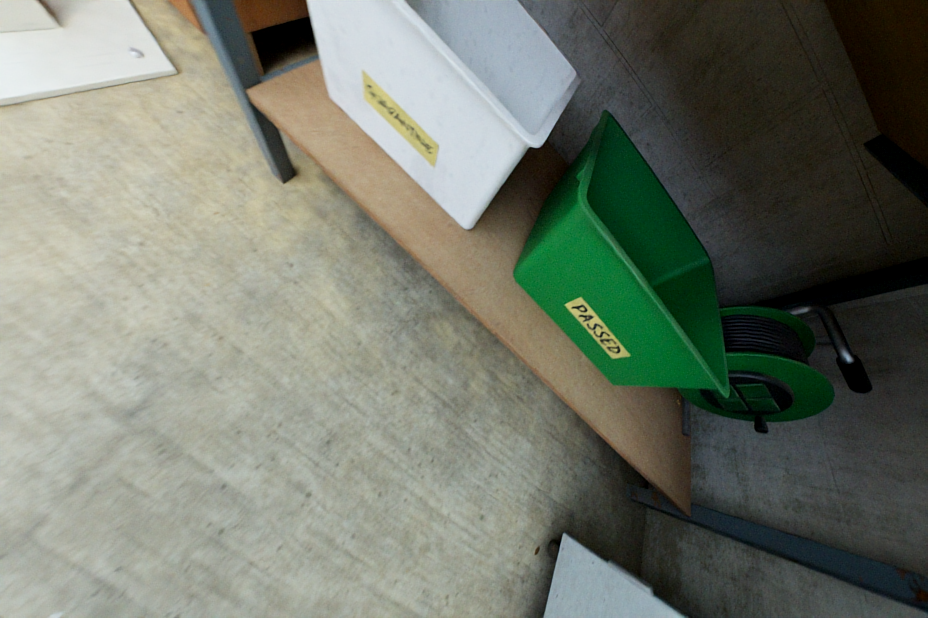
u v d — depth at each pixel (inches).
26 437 10.07
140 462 11.85
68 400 11.09
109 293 12.95
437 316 23.40
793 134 16.90
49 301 11.61
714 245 25.60
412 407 20.04
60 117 13.70
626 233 21.81
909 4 5.75
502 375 24.91
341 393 17.86
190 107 17.80
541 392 26.61
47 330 11.31
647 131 22.52
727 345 17.93
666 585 23.48
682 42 17.30
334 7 10.66
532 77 17.64
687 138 21.06
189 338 14.34
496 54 17.76
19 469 9.71
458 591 17.54
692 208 24.58
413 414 19.92
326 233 20.55
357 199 14.87
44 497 9.88
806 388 14.94
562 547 19.13
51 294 11.71
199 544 12.10
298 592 13.49
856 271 19.55
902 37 6.53
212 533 12.48
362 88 13.44
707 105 18.82
